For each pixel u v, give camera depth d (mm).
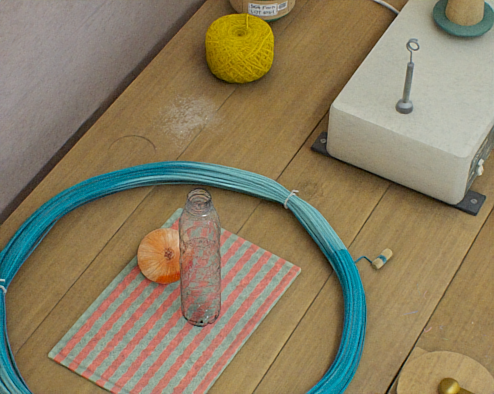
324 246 1791
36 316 1727
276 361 1685
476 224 1851
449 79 1887
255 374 1670
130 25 2233
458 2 1916
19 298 1747
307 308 1745
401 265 1797
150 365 1672
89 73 2164
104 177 1859
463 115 1837
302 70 2066
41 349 1691
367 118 1833
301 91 2033
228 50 1988
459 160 1789
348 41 2115
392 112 1838
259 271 1780
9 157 2030
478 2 1914
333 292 1763
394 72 1895
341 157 1905
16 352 1689
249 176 1862
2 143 1994
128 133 1963
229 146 1948
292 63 2077
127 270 1778
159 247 1730
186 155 1934
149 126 1974
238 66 1998
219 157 1932
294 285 1770
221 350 1690
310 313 1738
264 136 1964
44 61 2014
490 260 1806
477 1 1912
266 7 2103
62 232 1828
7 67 1923
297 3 2179
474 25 1939
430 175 1835
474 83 1882
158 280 1740
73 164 1917
